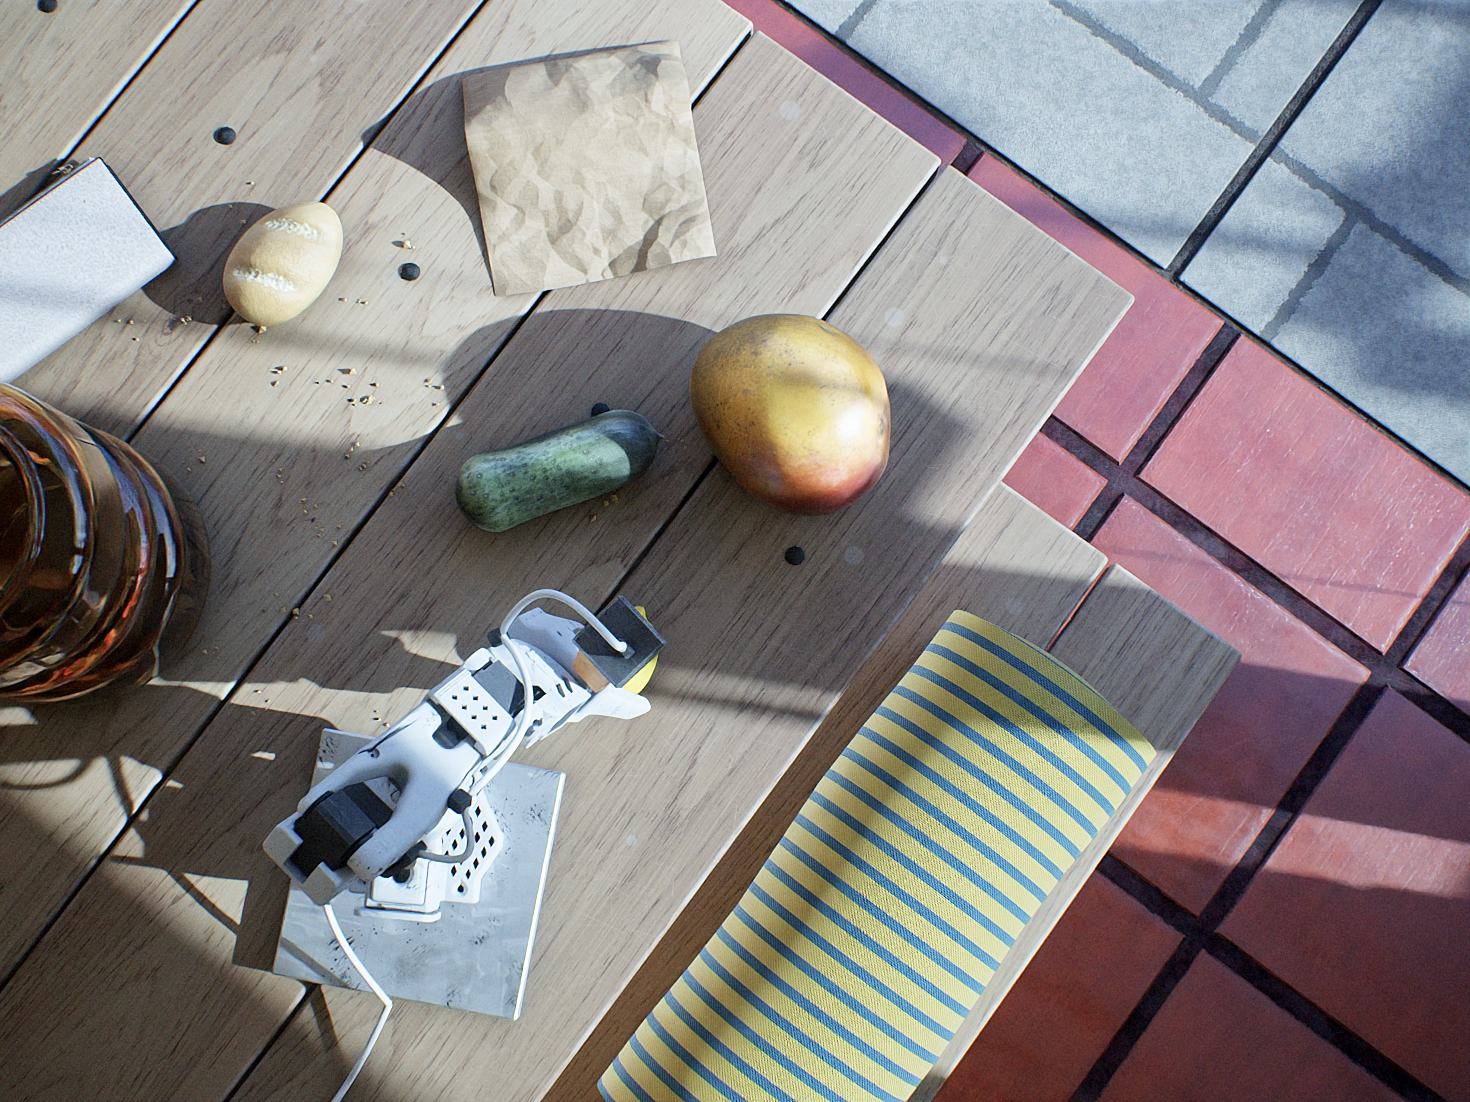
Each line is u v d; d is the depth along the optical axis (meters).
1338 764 2.035
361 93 1.345
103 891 1.266
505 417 1.312
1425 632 2.056
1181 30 2.151
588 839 1.271
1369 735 2.039
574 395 1.314
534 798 1.259
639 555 1.301
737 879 1.573
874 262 1.328
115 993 1.256
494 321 1.322
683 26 1.353
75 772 1.277
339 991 1.257
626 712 1.234
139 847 1.270
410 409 1.313
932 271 1.327
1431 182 2.127
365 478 1.306
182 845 1.270
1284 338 2.101
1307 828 2.025
